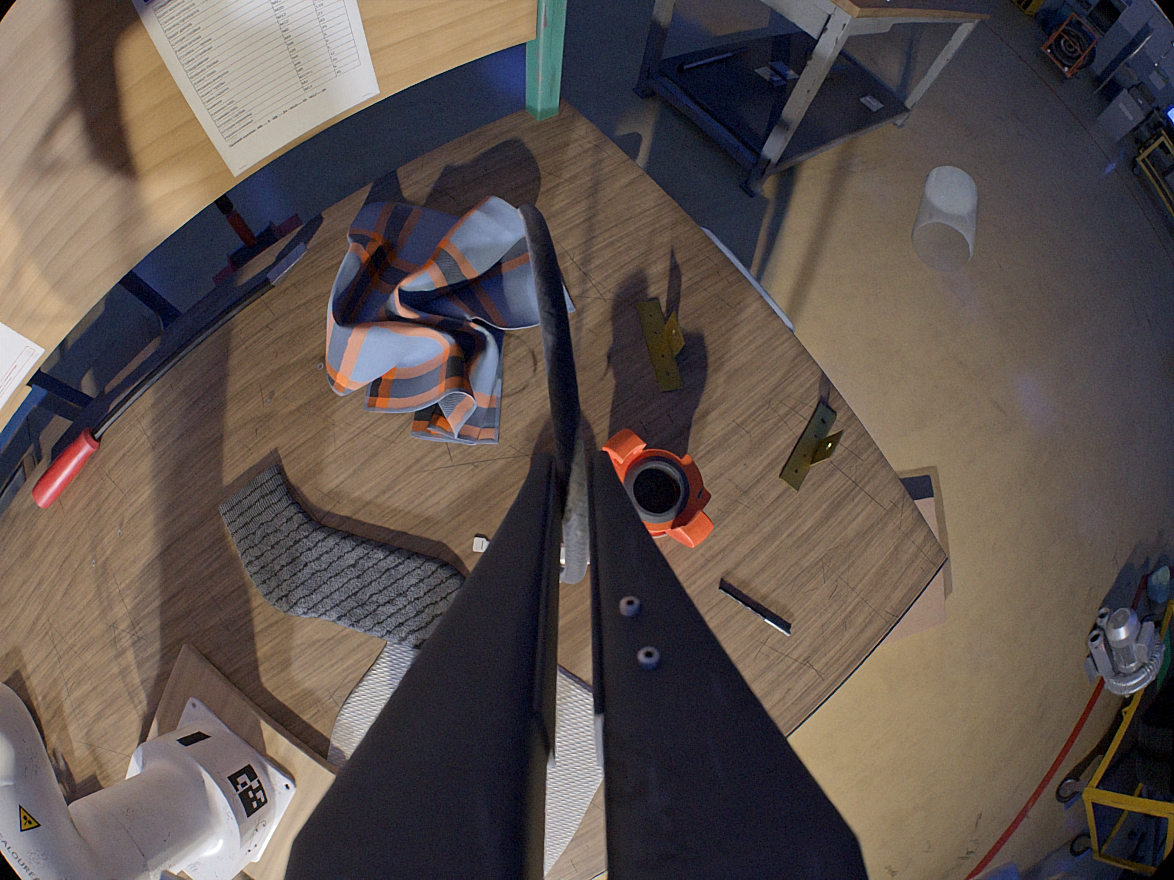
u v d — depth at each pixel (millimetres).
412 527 399
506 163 497
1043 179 2047
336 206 467
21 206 165
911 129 1887
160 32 166
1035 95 2503
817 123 1585
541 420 431
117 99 180
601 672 65
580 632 391
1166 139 2121
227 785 256
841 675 397
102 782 280
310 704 351
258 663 354
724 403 450
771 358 466
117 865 118
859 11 790
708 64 1611
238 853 231
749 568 415
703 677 60
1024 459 1480
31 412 1155
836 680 396
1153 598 1354
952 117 2011
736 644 398
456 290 440
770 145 1380
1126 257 2077
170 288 1335
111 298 1303
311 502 394
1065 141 2356
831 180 1685
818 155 1717
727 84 1585
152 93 201
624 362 450
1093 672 1275
